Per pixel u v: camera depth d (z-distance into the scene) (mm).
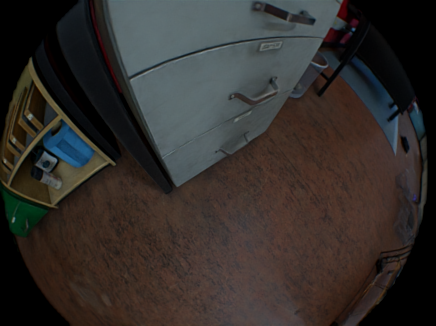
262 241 586
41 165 439
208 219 598
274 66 272
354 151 804
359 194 704
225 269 538
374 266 543
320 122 837
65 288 380
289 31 192
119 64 127
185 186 633
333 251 585
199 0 95
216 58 181
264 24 160
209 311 469
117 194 590
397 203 724
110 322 374
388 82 795
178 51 142
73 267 443
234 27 147
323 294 505
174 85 183
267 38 194
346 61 596
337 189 698
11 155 188
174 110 224
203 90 225
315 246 591
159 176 430
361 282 513
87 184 585
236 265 546
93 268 467
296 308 482
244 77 254
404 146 986
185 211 600
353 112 945
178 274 515
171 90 187
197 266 533
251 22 149
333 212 653
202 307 474
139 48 112
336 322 394
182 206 605
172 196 614
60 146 393
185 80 186
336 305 471
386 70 727
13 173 203
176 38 126
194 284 507
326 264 562
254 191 653
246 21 144
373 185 740
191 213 600
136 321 408
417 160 1105
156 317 433
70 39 63
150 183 621
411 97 498
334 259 571
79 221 525
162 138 265
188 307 468
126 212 571
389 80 765
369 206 685
